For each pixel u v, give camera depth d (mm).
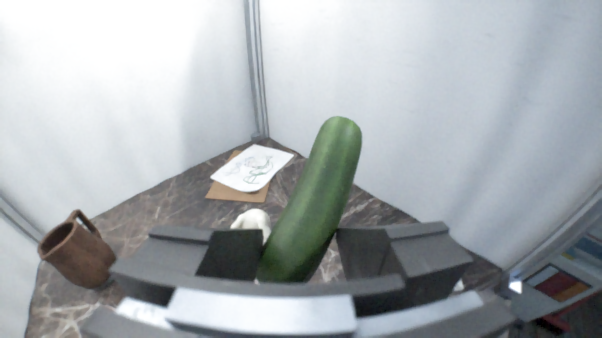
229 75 693
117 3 317
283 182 666
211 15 529
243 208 566
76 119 361
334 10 421
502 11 191
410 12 305
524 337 567
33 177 299
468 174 358
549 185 229
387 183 548
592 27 104
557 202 221
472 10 226
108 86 399
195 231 57
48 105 288
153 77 492
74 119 356
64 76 298
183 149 681
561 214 217
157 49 464
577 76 145
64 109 326
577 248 409
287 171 716
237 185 643
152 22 414
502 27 203
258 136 883
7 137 225
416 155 449
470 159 344
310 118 675
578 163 179
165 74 520
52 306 227
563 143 192
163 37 459
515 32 191
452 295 323
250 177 677
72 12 248
